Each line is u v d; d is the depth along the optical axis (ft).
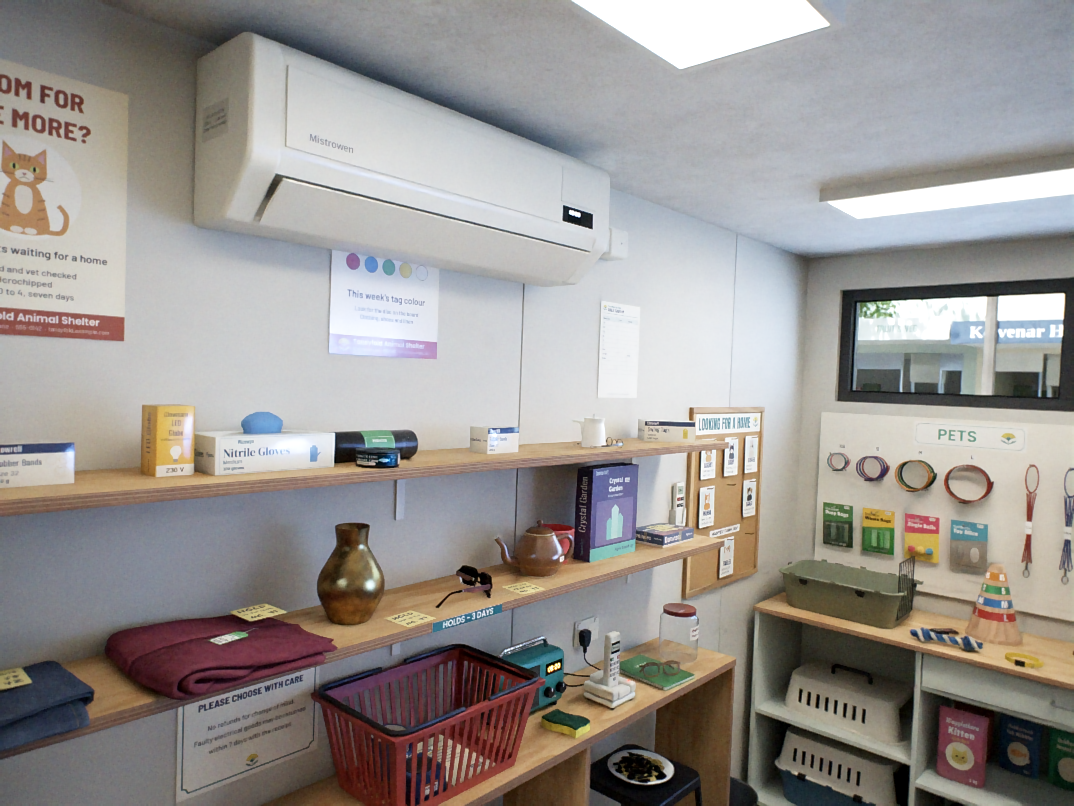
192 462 4.064
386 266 5.509
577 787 6.094
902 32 4.065
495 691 5.777
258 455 4.238
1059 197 7.289
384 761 4.704
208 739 4.679
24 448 3.477
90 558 4.139
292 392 5.003
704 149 6.198
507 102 5.302
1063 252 9.091
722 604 9.698
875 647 10.496
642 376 8.080
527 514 6.807
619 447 6.743
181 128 4.390
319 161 4.290
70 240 3.985
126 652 3.911
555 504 7.095
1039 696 7.944
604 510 6.836
